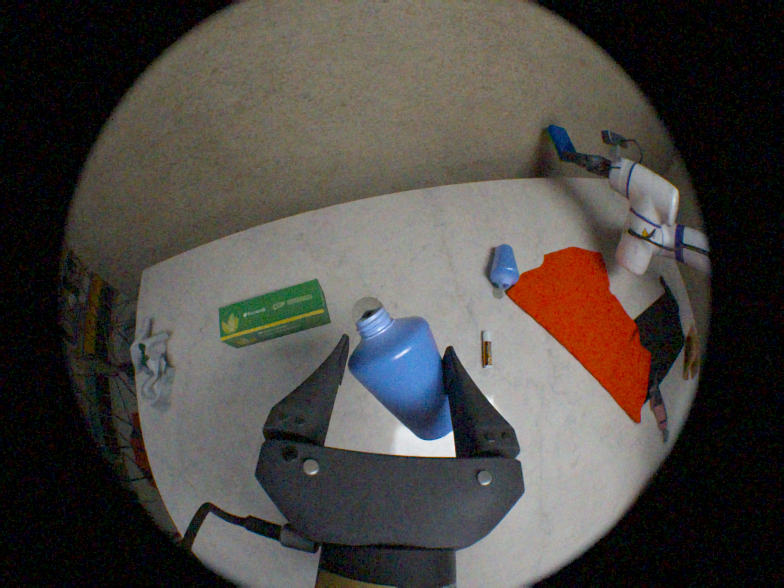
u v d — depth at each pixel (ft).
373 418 1.319
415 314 1.568
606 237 1.906
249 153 1.466
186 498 0.975
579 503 0.994
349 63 1.101
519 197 2.017
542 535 0.925
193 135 1.142
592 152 2.136
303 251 1.736
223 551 0.814
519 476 0.242
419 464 0.252
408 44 1.039
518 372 1.422
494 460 0.258
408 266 1.700
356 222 1.840
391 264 1.703
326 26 0.829
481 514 0.194
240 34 0.679
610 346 1.457
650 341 1.457
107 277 1.730
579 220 1.962
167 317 1.507
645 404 1.242
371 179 2.064
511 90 1.415
